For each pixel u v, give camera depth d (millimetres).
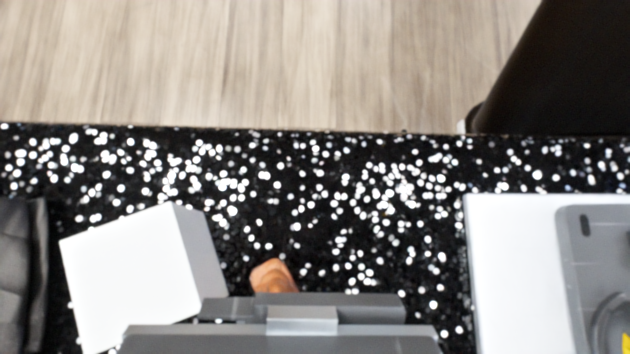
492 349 235
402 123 1072
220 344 104
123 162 269
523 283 245
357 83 1099
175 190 265
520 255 250
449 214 265
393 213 265
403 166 273
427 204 267
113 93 1075
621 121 480
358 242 260
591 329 228
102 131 274
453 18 1159
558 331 239
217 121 1061
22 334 221
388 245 259
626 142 282
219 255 256
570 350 236
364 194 267
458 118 1080
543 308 242
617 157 278
